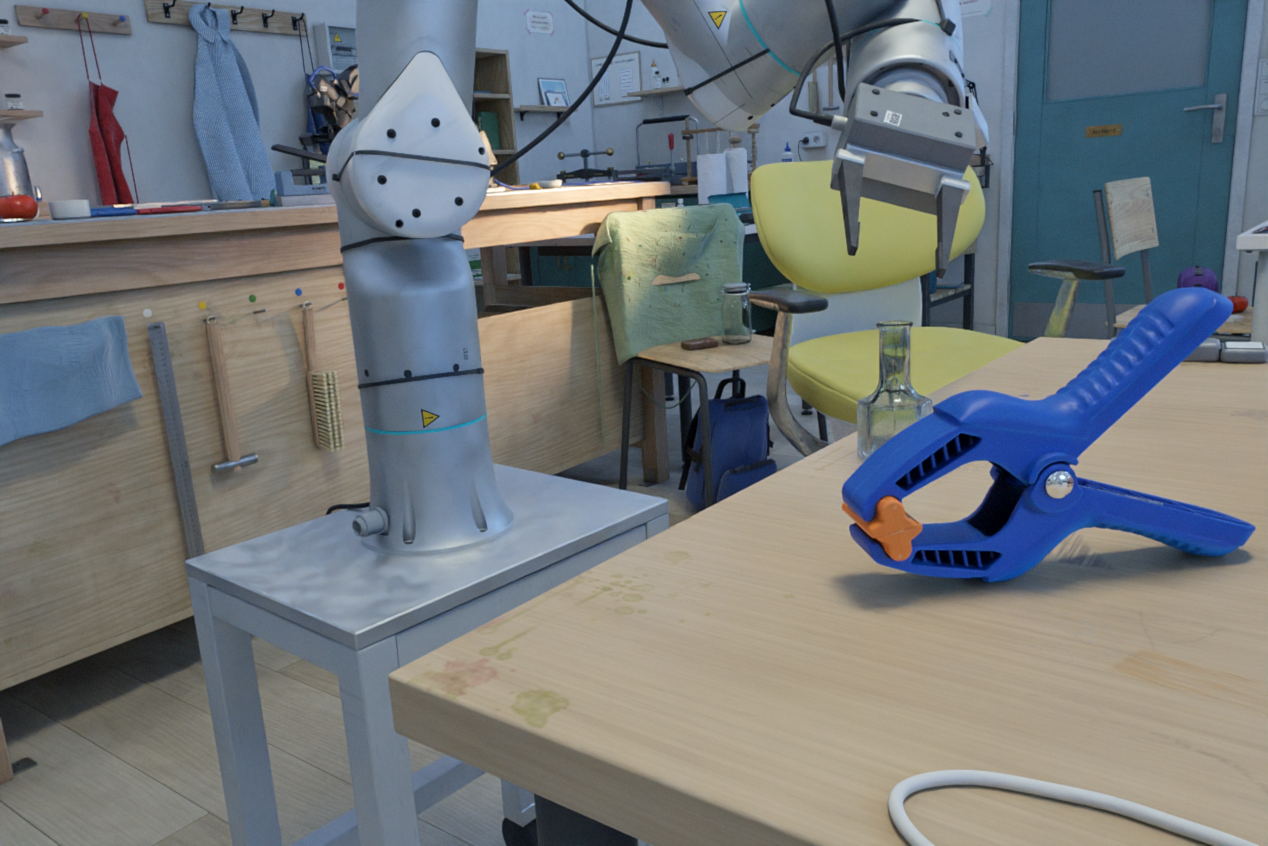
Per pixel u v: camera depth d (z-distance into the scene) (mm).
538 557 972
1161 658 356
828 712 333
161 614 1923
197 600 1019
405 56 855
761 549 479
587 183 2968
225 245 1928
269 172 4422
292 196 2062
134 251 1796
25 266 1663
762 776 300
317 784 1630
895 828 274
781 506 538
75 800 1636
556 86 6042
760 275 5345
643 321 2792
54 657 1780
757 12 901
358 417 2232
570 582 454
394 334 956
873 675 355
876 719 327
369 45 862
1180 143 4439
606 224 2694
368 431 1005
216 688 1035
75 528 1784
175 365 1895
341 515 1130
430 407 975
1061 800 282
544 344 2683
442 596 889
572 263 5792
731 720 332
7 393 1629
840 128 817
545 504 1123
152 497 1886
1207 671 346
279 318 2055
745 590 433
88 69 3995
